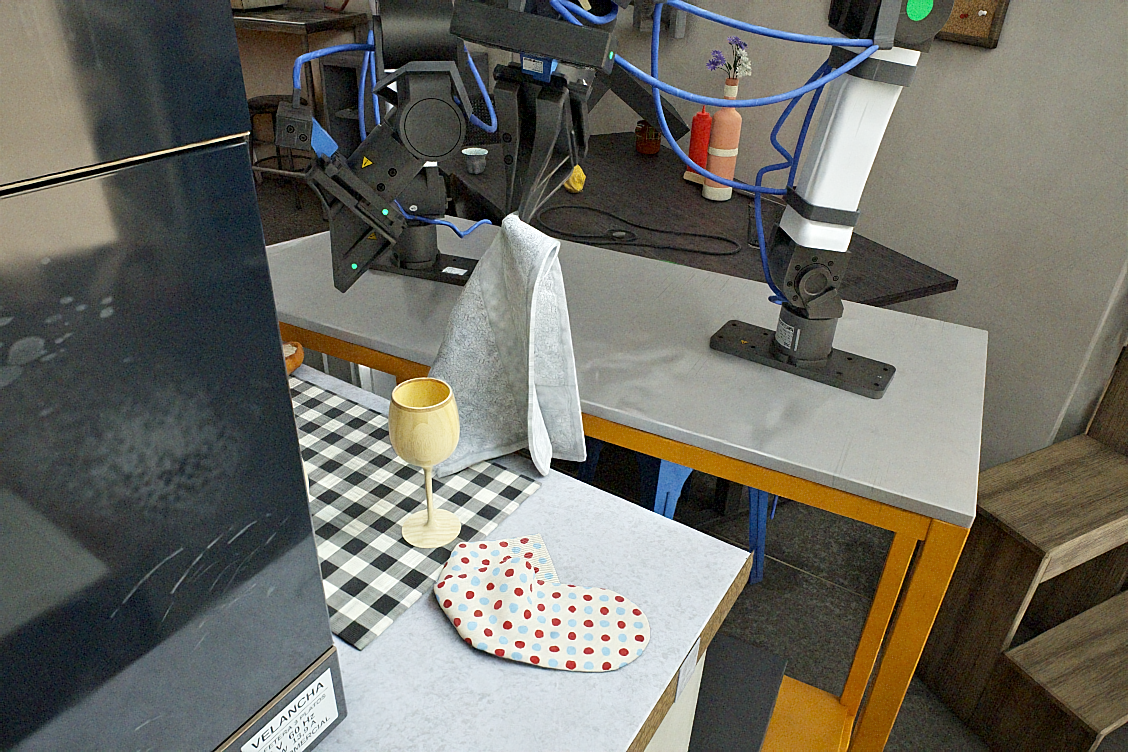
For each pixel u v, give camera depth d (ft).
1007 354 5.451
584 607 1.991
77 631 1.060
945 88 5.459
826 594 6.074
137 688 1.176
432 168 3.240
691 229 6.151
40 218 0.864
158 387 1.052
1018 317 5.322
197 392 1.107
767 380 2.823
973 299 5.601
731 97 6.401
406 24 2.291
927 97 5.600
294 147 2.219
